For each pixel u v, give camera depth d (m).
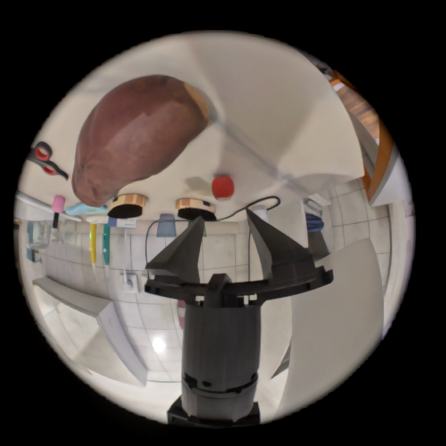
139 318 0.329
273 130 0.062
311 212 0.326
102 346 0.119
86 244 0.292
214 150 0.095
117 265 0.341
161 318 0.363
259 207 0.265
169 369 0.286
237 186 0.175
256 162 0.111
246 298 0.497
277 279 0.053
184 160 0.107
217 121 0.060
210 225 0.469
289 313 0.253
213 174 0.140
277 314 0.300
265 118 0.052
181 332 0.376
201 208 0.228
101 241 0.326
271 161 0.106
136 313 0.330
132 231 0.368
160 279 0.089
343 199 0.299
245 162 0.113
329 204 0.364
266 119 0.053
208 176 0.144
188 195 0.205
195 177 0.145
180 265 0.091
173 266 0.083
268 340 0.294
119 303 0.312
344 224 0.305
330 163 0.076
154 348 0.309
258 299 0.064
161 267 0.075
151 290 0.092
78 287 0.230
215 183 0.136
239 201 0.246
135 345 0.278
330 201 0.359
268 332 0.312
